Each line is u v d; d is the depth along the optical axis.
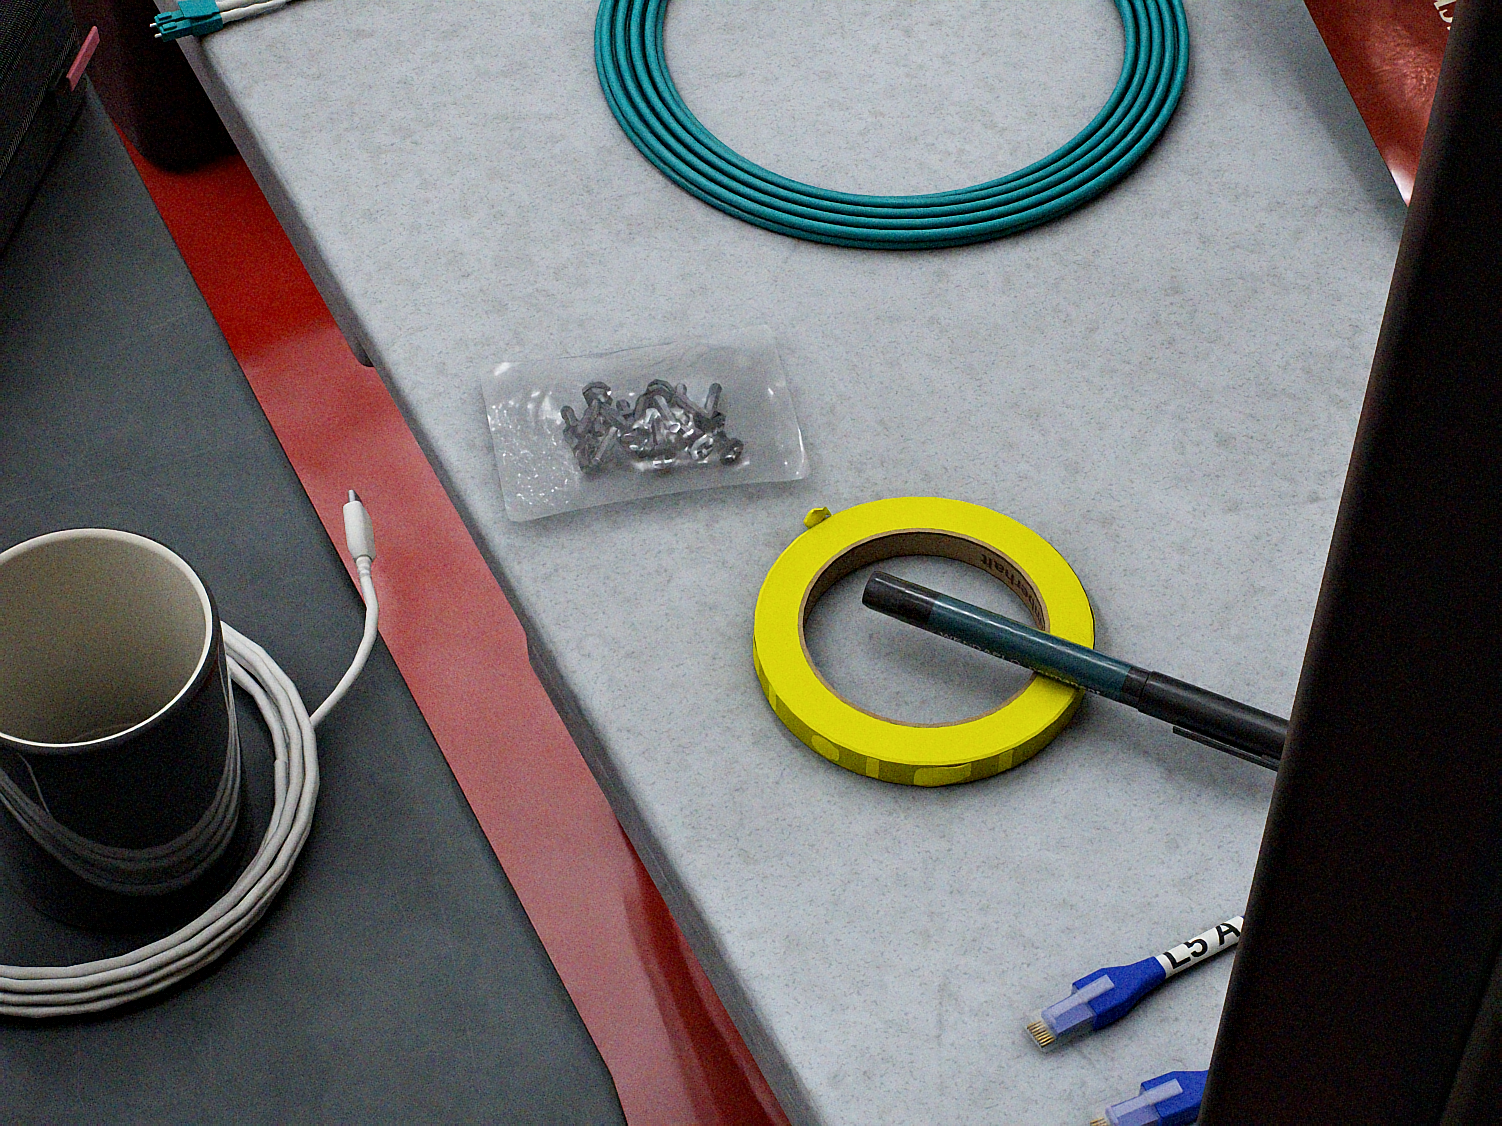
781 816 0.956
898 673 0.990
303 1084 0.899
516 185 1.126
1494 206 0.184
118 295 1.092
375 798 0.960
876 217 1.108
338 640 0.998
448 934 0.930
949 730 0.962
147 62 2.094
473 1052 0.905
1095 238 1.110
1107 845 0.950
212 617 0.882
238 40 1.174
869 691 0.986
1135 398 1.063
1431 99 1.113
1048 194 1.113
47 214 1.117
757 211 1.108
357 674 0.976
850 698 0.984
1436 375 0.196
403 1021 0.912
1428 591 0.209
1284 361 1.073
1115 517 1.030
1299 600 1.009
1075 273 1.099
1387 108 1.118
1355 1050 0.249
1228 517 1.030
